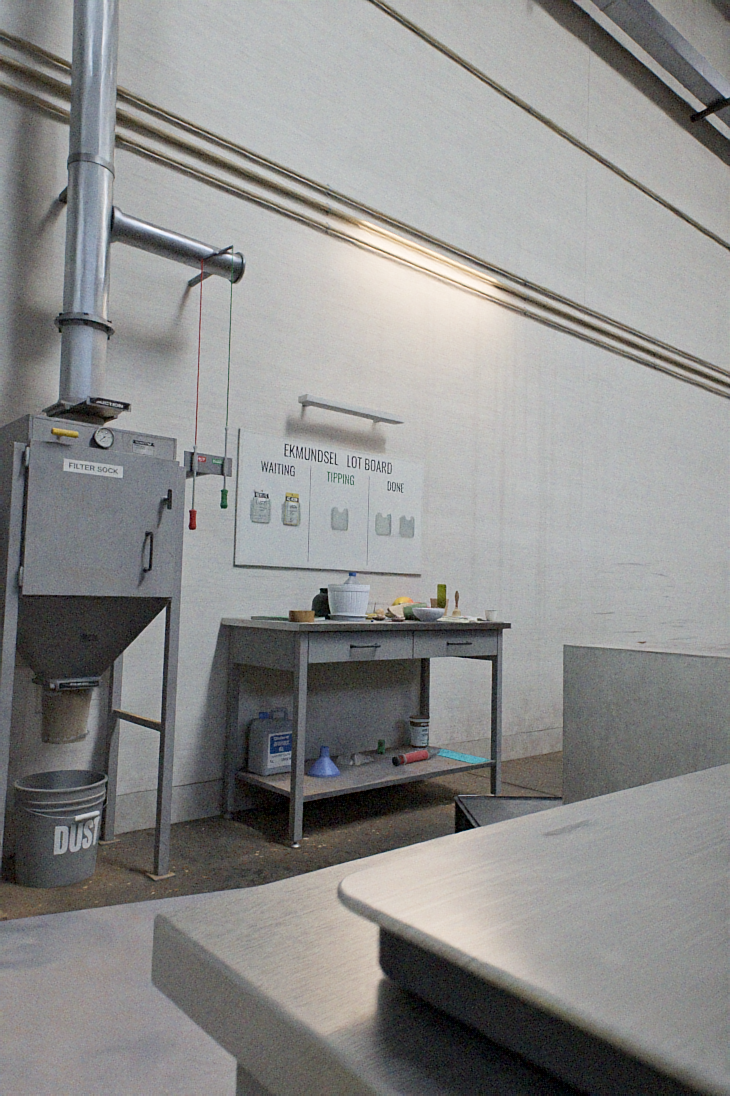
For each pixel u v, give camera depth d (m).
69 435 2.527
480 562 4.767
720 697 1.233
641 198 6.157
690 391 6.602
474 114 4.857
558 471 5.331
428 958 0.285
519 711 4.967
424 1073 0.251
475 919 0.284
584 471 5.536
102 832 3.117
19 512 2.469
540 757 5.009
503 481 4.938
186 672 3.441
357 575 4.112
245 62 3.757
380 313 4.282
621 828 0.404
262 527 3.708
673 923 0.287
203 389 3.543
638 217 6.120
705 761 1.245
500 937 0.270
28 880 2.642
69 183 2.870
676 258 6.503
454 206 4.711
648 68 6.271
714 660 1.243
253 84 3.782
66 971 0.713
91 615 2.642
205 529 3.525
